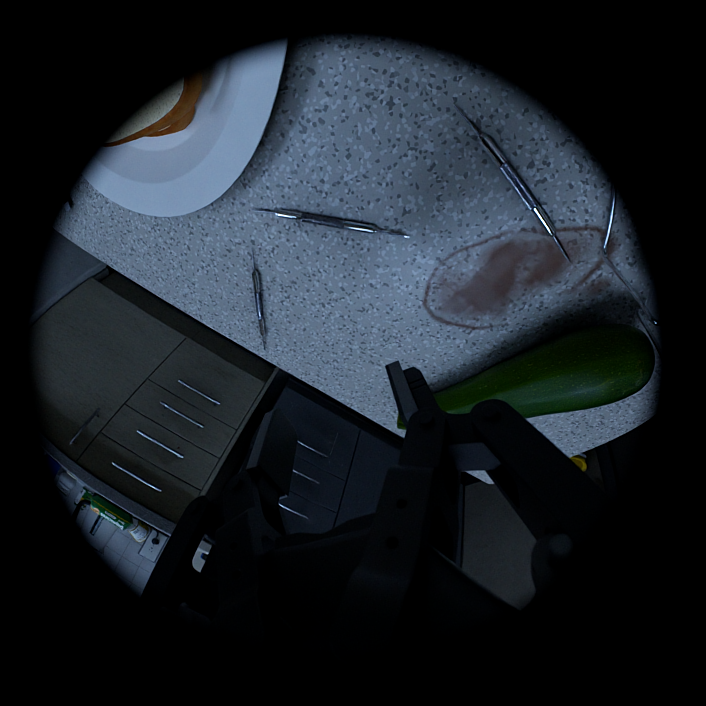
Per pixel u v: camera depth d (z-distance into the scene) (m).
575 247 0.144
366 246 0.182
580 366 0.147
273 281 0.222
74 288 1.157
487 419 0.077
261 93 0.123
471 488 1.624
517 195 0.137
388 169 0.148
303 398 1.470
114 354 1.110
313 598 0.057
